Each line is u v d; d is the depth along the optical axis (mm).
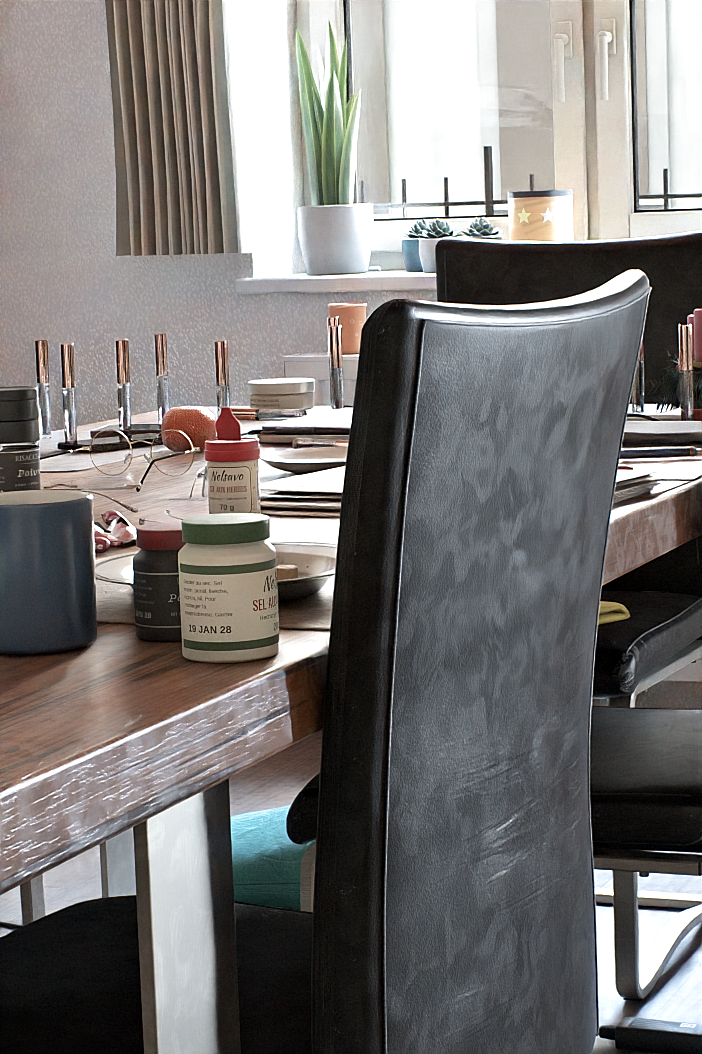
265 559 1553
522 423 1640
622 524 2179
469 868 1675
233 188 4947
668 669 3360
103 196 5136
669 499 2313
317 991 1604
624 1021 3070
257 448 2204
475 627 1640
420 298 4901
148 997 1491
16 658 1595
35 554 1588
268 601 1557
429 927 1636
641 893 3721
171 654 1589
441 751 1628
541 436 1673
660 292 3601
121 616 1733
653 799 2414
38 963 1922
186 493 2462
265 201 5078
